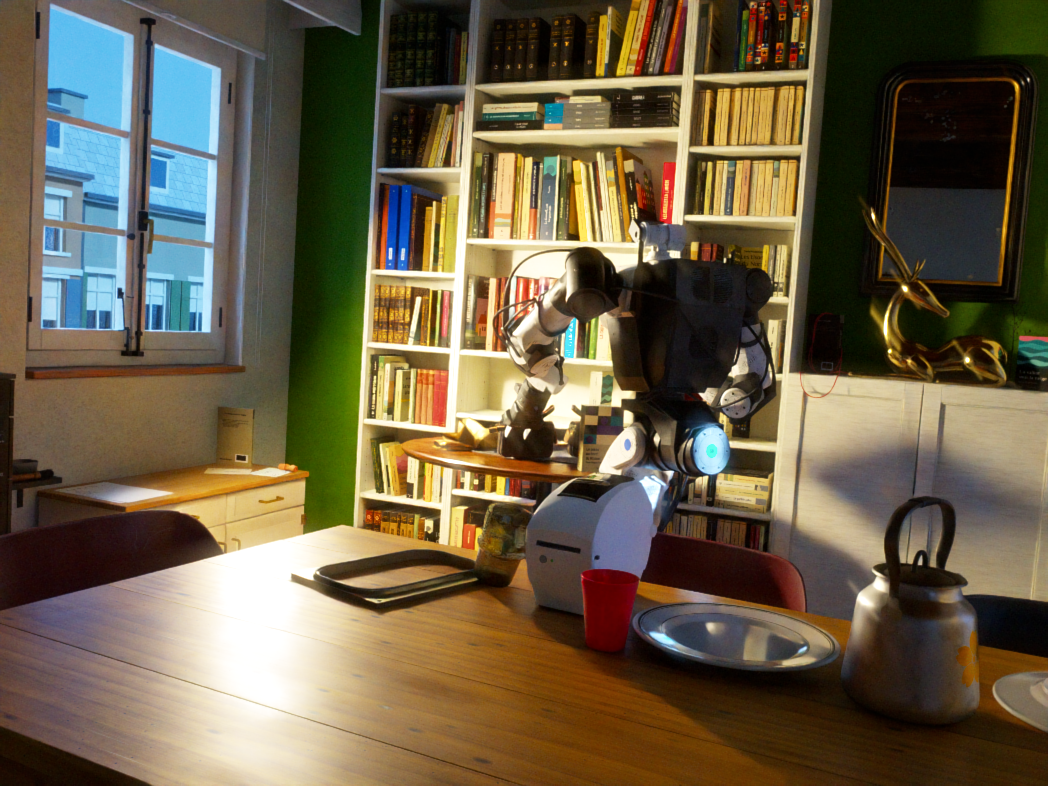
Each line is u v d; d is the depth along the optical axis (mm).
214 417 3816
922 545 2932
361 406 3751
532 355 2387
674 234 2357
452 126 3585
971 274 3095
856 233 3253
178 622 1232
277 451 4199
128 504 2946
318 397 4167
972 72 3054
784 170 3088
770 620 1347
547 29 3485
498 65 3481
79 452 3231
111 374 3288
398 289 3700
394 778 855
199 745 894
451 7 3722
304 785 832
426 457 2871
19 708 947
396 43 3664
